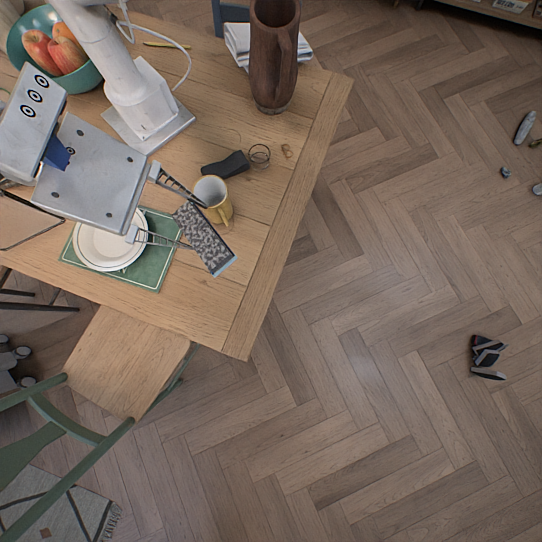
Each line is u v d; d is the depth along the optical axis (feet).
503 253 4.116
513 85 4.671
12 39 1.622
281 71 1.363
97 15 1.138
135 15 1.975
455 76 4.721
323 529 3.465
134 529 3.489
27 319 4.012
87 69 1.593
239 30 1.672
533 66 4.739
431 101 4.630
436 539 3.430
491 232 4.181
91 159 0.757
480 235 4.174
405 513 3.488
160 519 3.507
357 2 5.047
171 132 1.748
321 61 4.810
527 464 3.577
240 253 1.629
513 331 3.899
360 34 4.910
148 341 2.479
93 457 1.838
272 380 3.811
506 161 4.403
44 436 1.879
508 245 4.139
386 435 3.662
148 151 1.724
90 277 1.612
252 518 3.497
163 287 1.594
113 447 3.673
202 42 1.923
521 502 3.496
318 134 1.774
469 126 4.531
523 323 3.918
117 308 1.575
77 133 0.725
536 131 4.499
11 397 1.935
